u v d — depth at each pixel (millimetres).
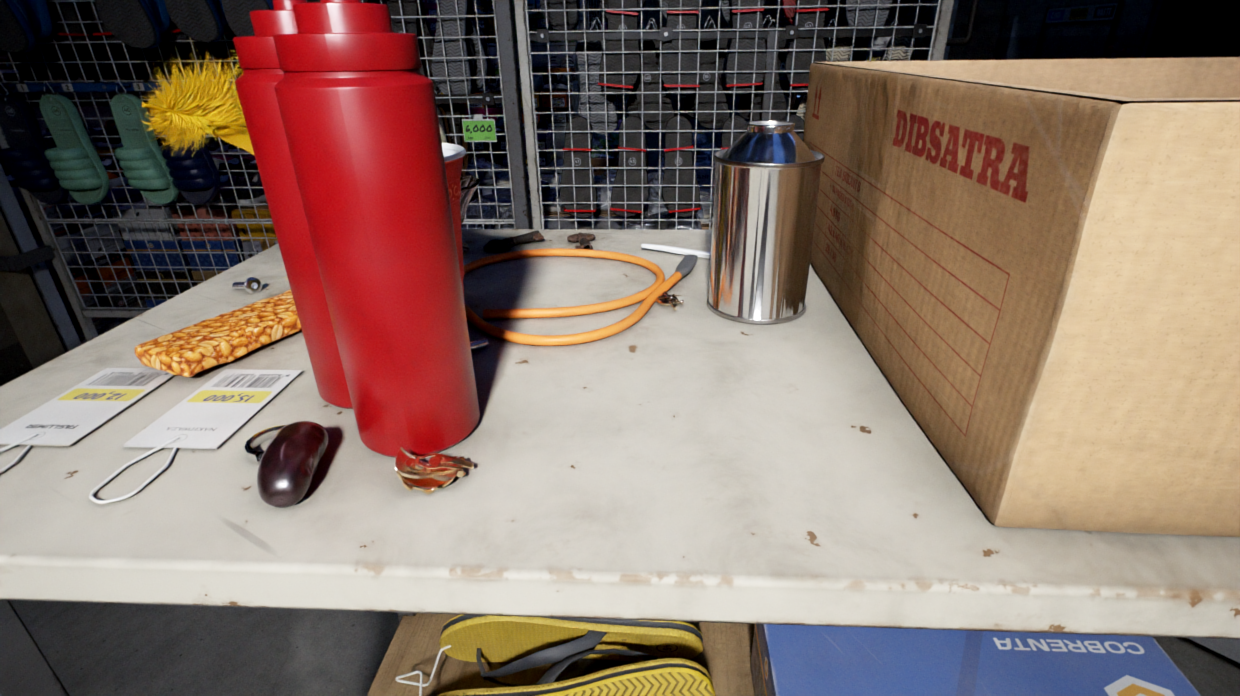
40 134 1811
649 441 287
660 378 340
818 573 214
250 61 247
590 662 731
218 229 2135
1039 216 202
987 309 235
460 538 231
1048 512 227
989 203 232
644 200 1855
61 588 230
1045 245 200
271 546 229
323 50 205
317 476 266
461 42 1677
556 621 681
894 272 323
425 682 726
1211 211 177
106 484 263
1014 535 230
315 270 279
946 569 215
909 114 306
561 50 4063
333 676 1019
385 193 225
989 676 573
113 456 281
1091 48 6176
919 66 510
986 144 233
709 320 411
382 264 235
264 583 223
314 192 225
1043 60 504
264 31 248
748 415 306
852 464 269
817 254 486
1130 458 215
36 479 266
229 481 264
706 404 315
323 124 212
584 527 236
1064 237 190
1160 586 208
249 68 249
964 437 252
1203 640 941
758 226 377
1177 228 179
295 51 207
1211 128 167
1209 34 4499
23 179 1804
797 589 212
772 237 379
